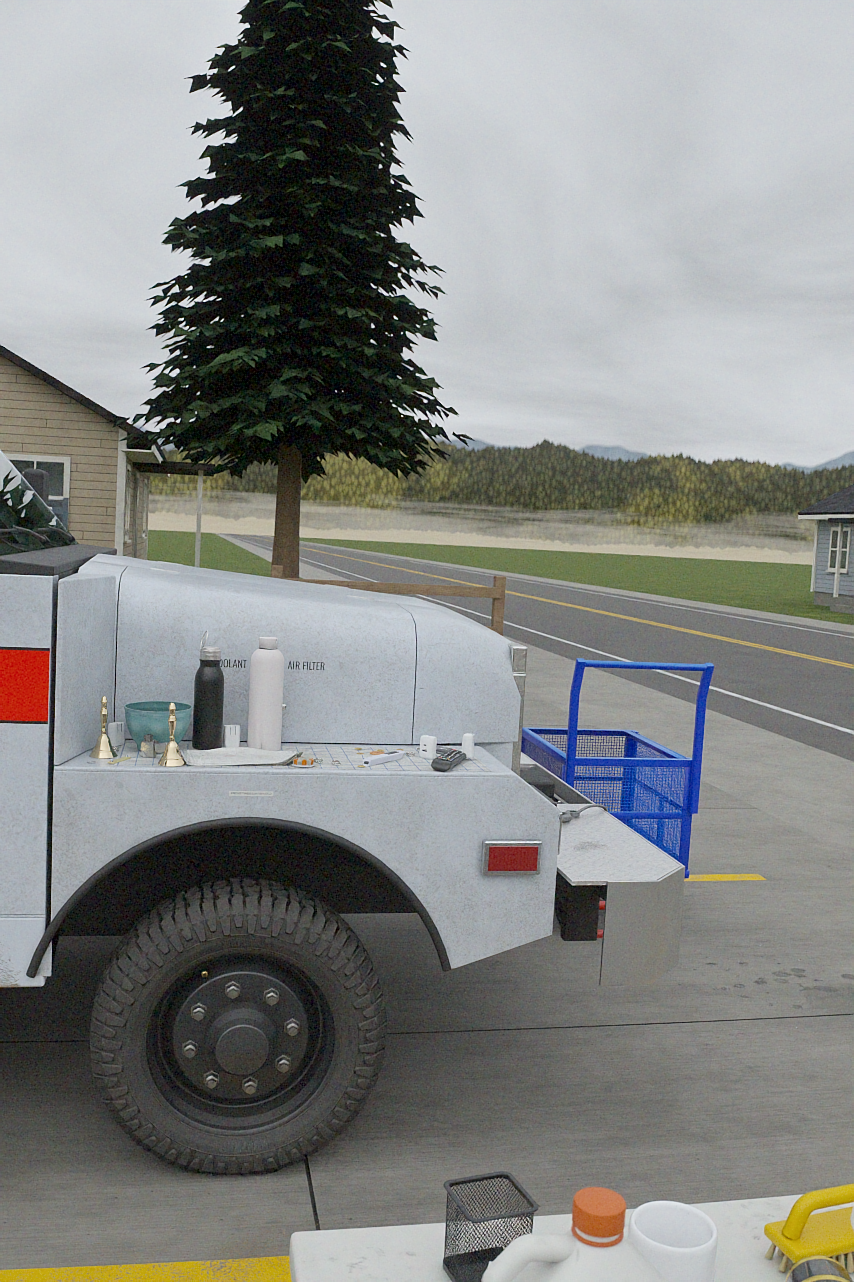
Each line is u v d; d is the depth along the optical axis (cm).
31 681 250.3
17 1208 251.9
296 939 266.4
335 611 301.0
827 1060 351.3
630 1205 267.5
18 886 253.7
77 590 258.6
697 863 572.4
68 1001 366.2
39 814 253.2
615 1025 372.2
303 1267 124.0
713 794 739.1
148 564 336.4
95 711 275.1
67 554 323.0
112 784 255.7
